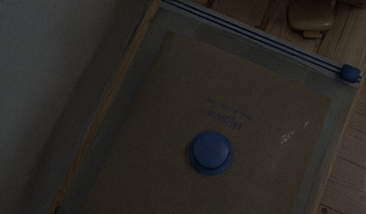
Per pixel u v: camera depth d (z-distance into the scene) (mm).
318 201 858
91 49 1000
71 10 823
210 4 1430
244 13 942
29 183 968
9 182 868
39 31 741
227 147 754
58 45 831
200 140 755
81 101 1075
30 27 708
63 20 809
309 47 929
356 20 945
